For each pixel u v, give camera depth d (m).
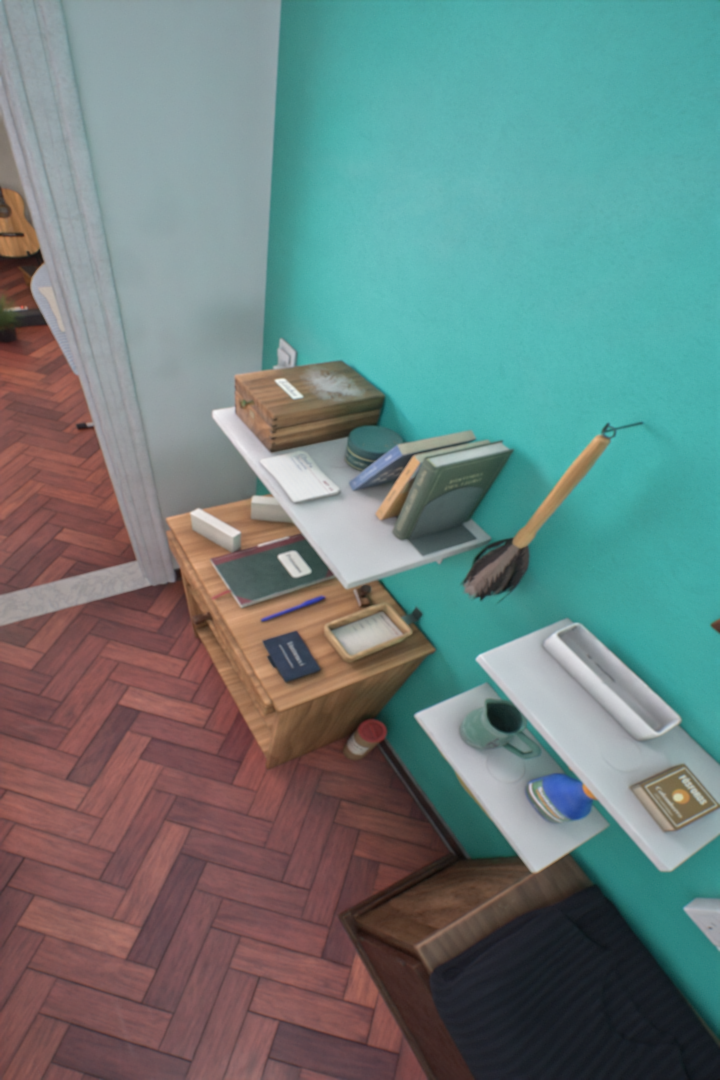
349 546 0.801
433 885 1.284
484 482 0.772
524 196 0.576
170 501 1.676
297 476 0.886
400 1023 1.201
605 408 0.596
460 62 0.574
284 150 0.925
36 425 2.608
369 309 0.897
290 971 1.274
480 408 0.765
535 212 0.573
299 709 1.081
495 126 0.571
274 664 1.042
